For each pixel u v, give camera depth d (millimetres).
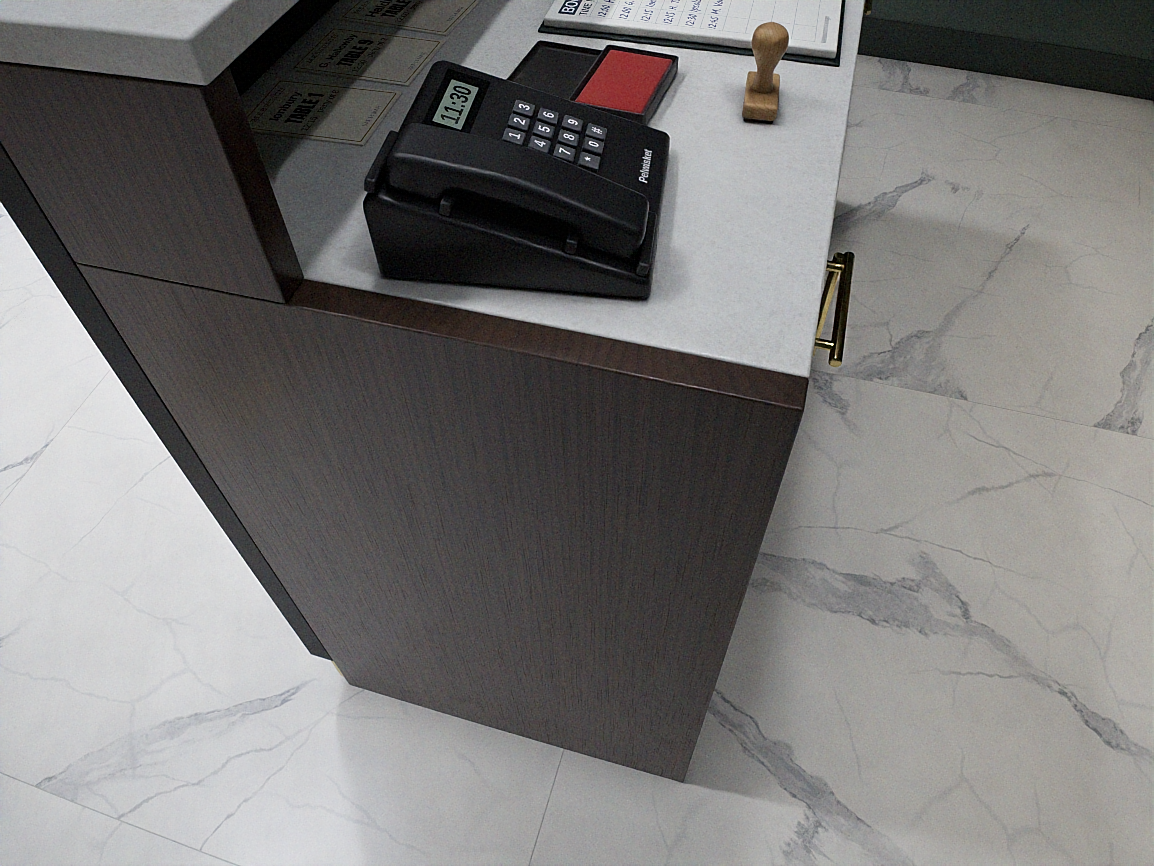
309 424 711
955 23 2398
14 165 552
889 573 1444
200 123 474
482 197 571
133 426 1676
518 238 558
